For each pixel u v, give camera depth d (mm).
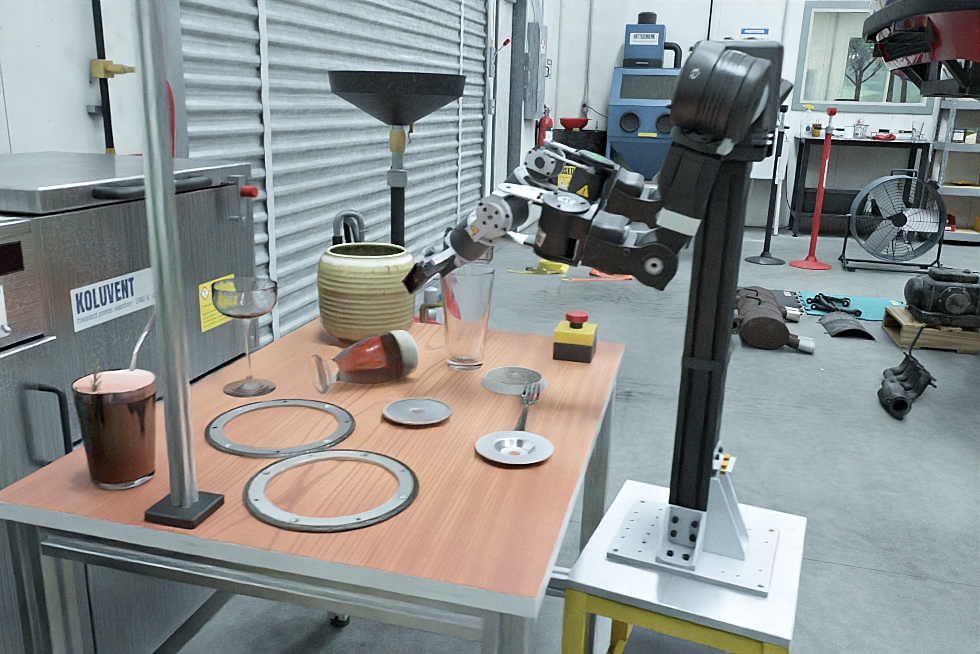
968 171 7490
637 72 7638
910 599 1985
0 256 1172
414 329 1584
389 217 4039
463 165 5199
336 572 792
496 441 1052
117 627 1479
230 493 917
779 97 1140
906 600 1981
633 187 1318
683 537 1265
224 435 1071
